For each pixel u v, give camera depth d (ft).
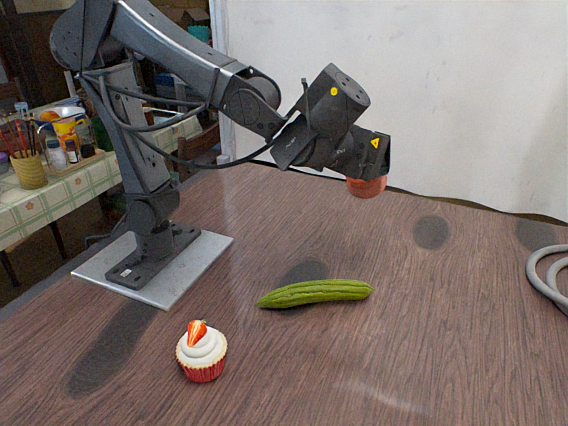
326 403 1.692
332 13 2.843
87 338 1.972
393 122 3.073
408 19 2.699
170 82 13.479
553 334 2.023
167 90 13.636
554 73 2.490
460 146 2.958
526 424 1.631
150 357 1.880
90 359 1.870
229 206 3.039
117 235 2.724
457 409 1.678
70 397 1.710
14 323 2.052
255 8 3.076
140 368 1.830
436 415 1.655
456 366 1.855
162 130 6.012
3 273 6.894
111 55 1.888
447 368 1.845
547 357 1.906
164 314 2.107
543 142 2.701
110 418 1.633
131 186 2.124
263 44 3.190
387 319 2.091
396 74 2.898
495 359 1.891
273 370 1.824
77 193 4.776
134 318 2.082
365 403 1.694
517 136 2.752
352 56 2.927
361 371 1.825
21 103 6.335
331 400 1.704
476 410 1.676
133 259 2.349
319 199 3.142
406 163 3.180
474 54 2.630
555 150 2.730
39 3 12.276
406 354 1.907
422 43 2.732
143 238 2.301
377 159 1.914
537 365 1.867
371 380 1.787
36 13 12.232
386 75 2.931
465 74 2.700
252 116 1.682
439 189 3.161
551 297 2.163
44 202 4.409
